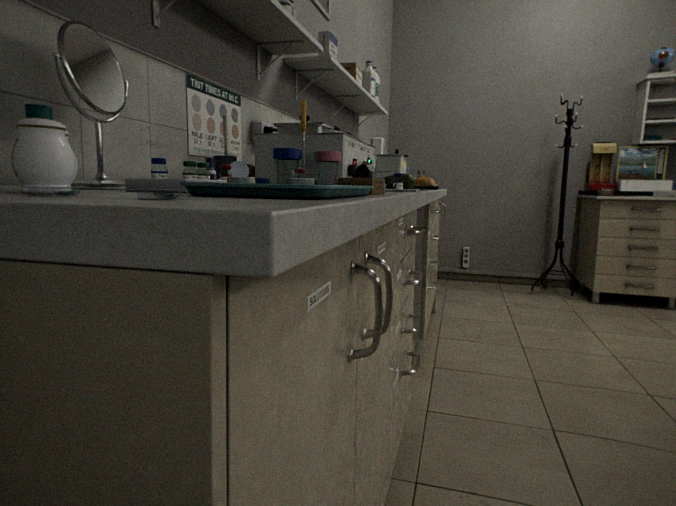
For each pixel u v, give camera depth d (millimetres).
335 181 699
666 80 3651
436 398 1942
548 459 1531
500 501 1323
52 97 822
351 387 672
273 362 377
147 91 1059
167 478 300
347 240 437
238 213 266
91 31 782
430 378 2141
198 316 281
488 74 4138
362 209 497
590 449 1598
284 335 398
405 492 1351
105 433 309
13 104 756
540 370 2267
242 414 327
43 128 462
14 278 315
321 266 495
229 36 1427
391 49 4335
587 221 3816
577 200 4063
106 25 949
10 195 425
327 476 564
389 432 1106
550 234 4151
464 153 4265
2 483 336
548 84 4021
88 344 305
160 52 1115
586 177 4024
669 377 2234
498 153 4189
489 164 4219
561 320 3130
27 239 308
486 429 1707
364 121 3363
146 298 289
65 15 858
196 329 282
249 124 1556
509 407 1881
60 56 701
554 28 3962
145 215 282
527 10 4000
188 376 287
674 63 3777
